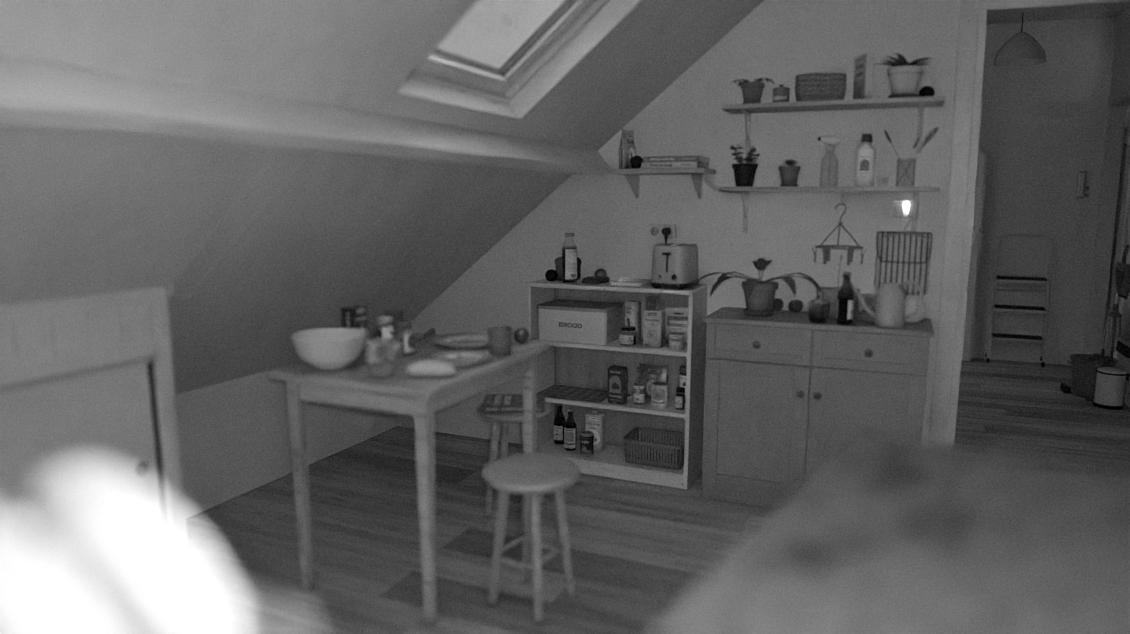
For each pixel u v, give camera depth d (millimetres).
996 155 5967
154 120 1396
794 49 3184
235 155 1846
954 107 2961
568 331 3527
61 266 1784
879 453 1086
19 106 1169
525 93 2700
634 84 3133
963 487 952
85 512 439
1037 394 5037
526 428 2835
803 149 3229
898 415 2896
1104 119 5630
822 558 763
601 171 3531
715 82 3338
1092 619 640
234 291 2494
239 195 2013
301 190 2196
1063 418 4463
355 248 2818
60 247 1720
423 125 2281
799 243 3293
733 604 676
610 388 3505
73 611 359
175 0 1326
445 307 4086
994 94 5909
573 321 3509
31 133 1376
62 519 451
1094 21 5562
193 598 423
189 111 1475
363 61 1840
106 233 1786
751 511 3135
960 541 798
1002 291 6090
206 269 2247
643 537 2892
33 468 1894
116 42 1323
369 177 2393
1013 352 6119
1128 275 4610
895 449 1103
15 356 1810
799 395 3002
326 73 1789
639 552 2767
